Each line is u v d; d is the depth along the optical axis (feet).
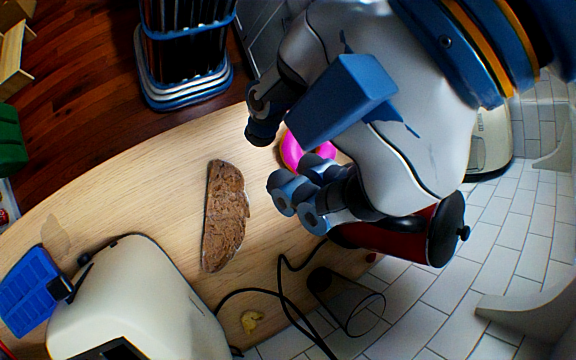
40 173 2.433
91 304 0.415
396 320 1.137
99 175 0.846
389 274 1.534
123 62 2.942
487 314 0.791
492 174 2.045
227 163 1.068
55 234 0.739
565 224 0.829
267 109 0.438
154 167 0.968
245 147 1.154
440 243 0.815
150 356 0.457
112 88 2.941
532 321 0.503
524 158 1.924
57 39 2.117
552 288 0.454
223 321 1.200
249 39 3.215
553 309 0.391
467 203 1.843
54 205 0.732
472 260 1.237
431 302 1.130
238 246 1.155
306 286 1.427
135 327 0.443
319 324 1.347
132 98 3.144
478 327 0.787
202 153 1.063
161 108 3.055
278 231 1.290
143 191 0.956
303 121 0.220
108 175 0.868
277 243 1.296
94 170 0.831
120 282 0.533
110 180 0.875
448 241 0.843
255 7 2.611
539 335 0.441
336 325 1.290
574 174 0.952
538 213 1.143
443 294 1.134
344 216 0.364
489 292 0.933
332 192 0.363
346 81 0.165
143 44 2.289
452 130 0.202
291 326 1.406
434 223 0.786
